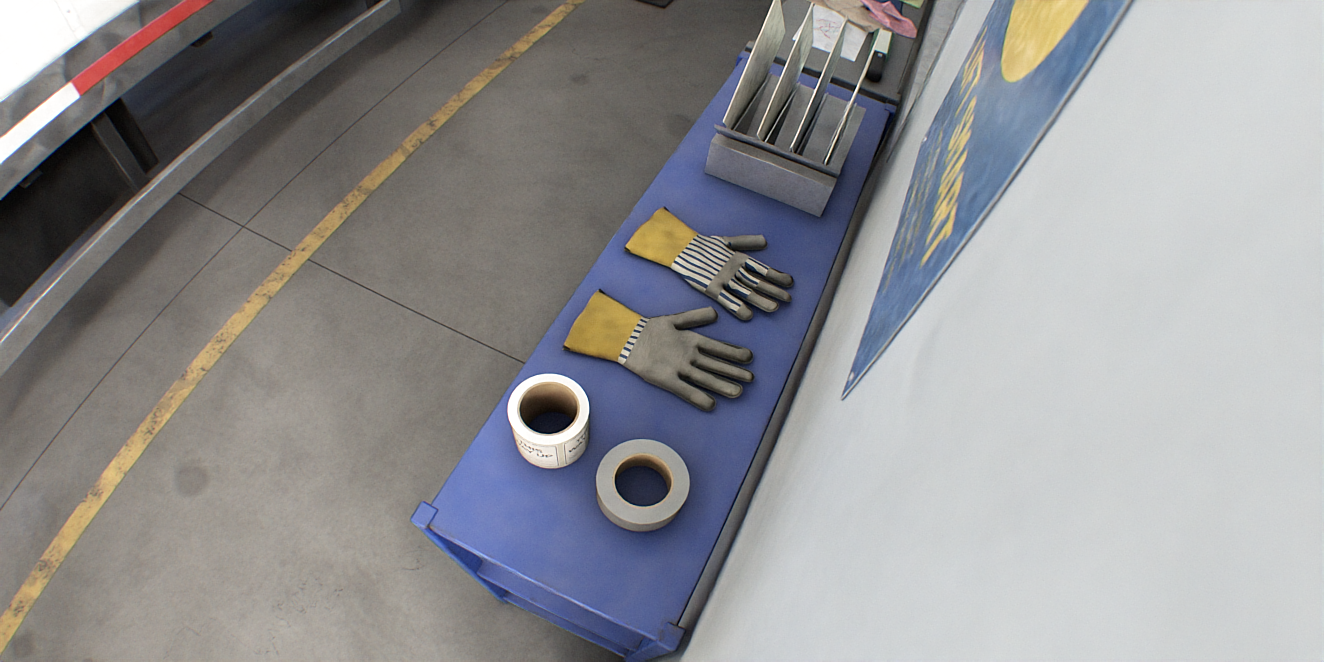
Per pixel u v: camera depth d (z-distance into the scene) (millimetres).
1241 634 75
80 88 1206
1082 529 136
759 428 963
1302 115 102
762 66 1159
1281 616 69
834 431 541
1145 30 203
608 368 996
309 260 2168
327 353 1975
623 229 1153
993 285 290
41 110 1131
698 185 1232
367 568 1625
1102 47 247
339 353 1980
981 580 173
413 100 2686
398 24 3020
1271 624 70
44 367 1805
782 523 573
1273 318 98
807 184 1164
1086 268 195
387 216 2309
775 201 1228
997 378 237
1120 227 180
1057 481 159
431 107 2667
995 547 175
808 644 307
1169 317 136
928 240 483
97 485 1621
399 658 1503
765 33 1046
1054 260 226
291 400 1871
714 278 1083
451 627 1567
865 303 708
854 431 461
